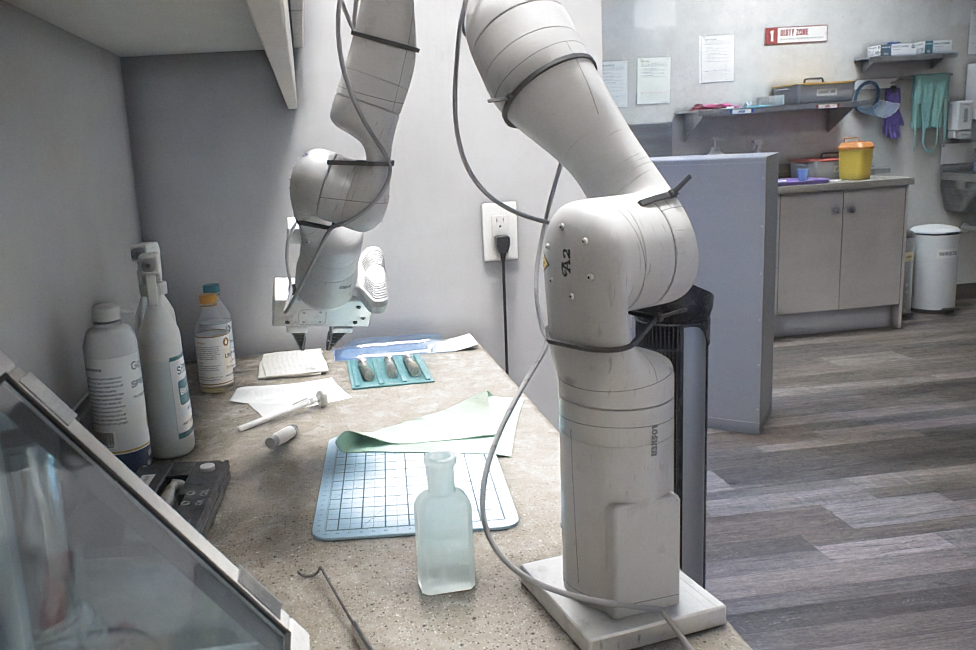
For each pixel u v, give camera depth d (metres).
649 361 0.628
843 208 4.802
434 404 1.263
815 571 2.403
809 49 5.198
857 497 2.846
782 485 2.974
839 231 4.826
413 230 1.622
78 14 1.029
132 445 1.019
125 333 1.005
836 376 4.159
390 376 1.403
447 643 0.666
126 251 1.428
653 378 0.626
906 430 3.408
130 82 1.511
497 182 1.624
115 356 0.994
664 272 0.617
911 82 5.316
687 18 5.073
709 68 5.144
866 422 3.523
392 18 0.791
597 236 0.601
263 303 1.615
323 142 1.571
